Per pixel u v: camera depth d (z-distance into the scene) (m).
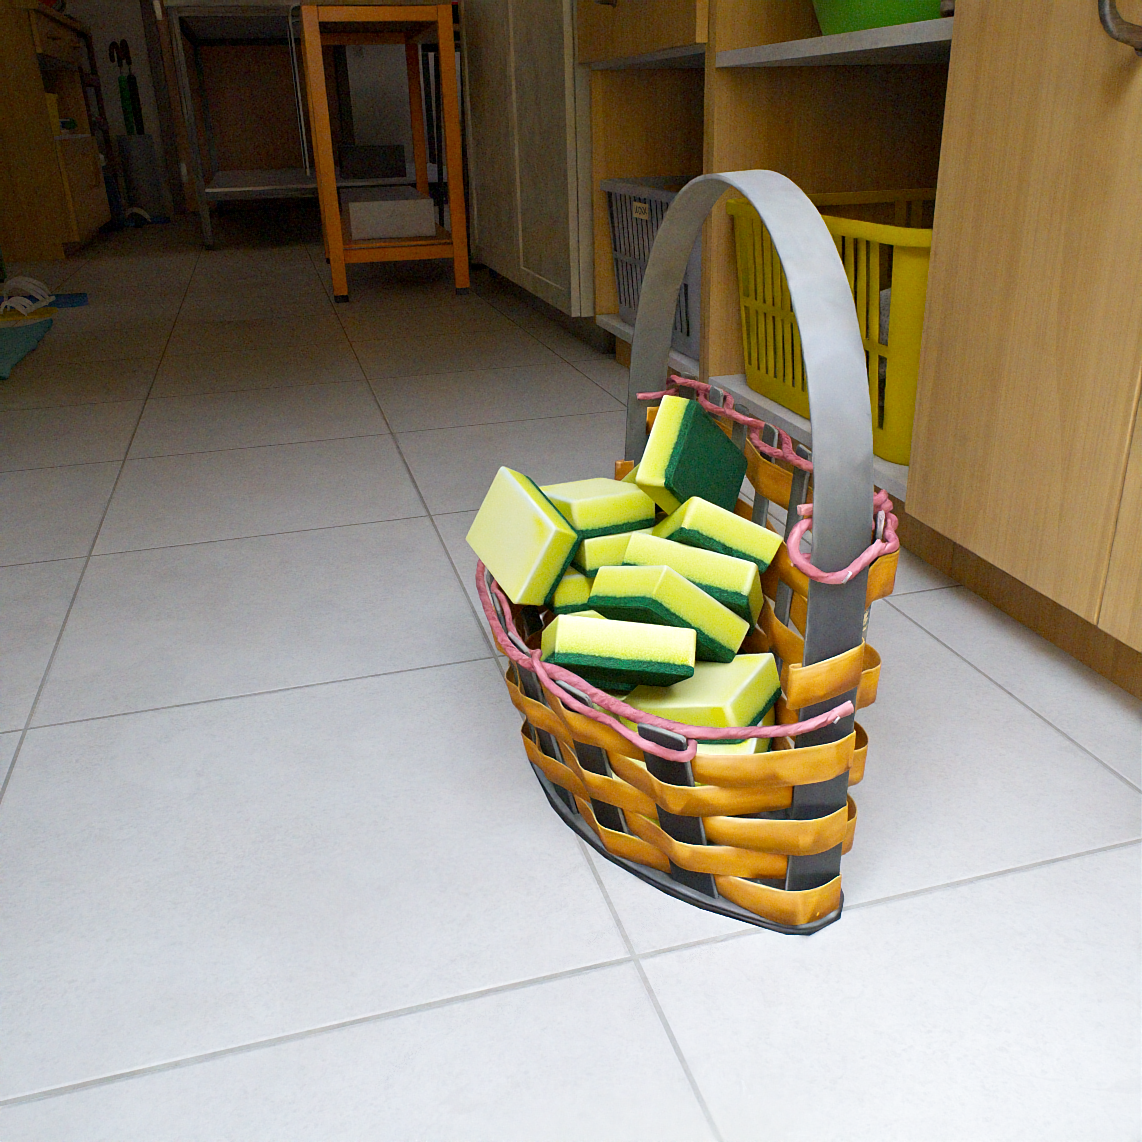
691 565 0.719
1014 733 0.843
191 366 2.206
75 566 1.216
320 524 1.321
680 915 0.662
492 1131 0.525
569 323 2.424
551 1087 0.548
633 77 1.932
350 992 0.611
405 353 2.269
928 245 1.031
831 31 1.224
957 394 0.961
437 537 1.270
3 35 3.765
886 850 0.715
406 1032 0.583
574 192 2.068
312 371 2.131
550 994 0.606
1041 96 0.811
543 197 2.277
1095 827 0.731
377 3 2.669
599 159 1.969
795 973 0.615
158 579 1.175
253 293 3.127
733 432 0.819
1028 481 0.883
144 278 3.499
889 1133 0.518
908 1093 0.539
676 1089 0.545
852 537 0.573
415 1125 0.529
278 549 1.248
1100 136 0.760
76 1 5.451
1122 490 0.789
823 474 0.563
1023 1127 0.519
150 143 5.644
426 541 1.259
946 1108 0.530
